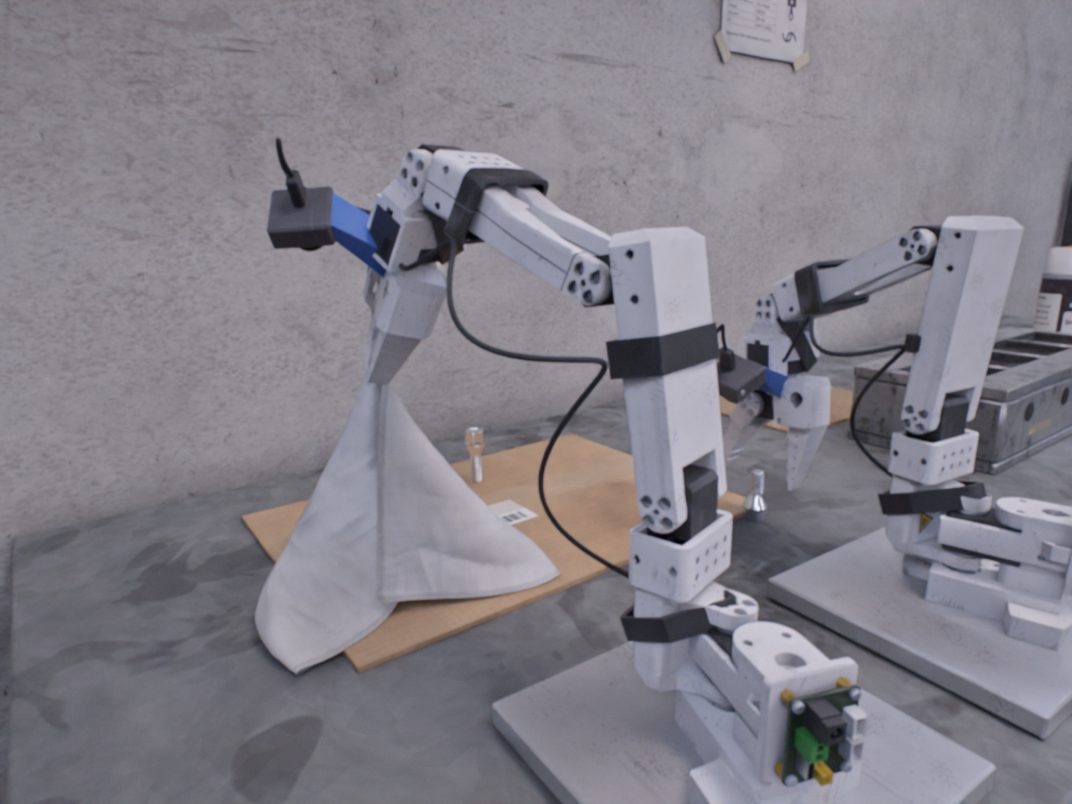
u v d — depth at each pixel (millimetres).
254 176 719
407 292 420
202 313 716
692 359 328
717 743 326
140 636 487
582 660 449
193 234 696
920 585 499
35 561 601
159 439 716
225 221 711
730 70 1096
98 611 520
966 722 386
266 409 774
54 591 550
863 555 544
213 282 716
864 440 857
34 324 634
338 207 408
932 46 1426
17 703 420
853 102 1304
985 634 439
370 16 755
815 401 566
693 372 333
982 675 400
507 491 720
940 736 355
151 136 659
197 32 664
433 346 882
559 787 336
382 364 468
